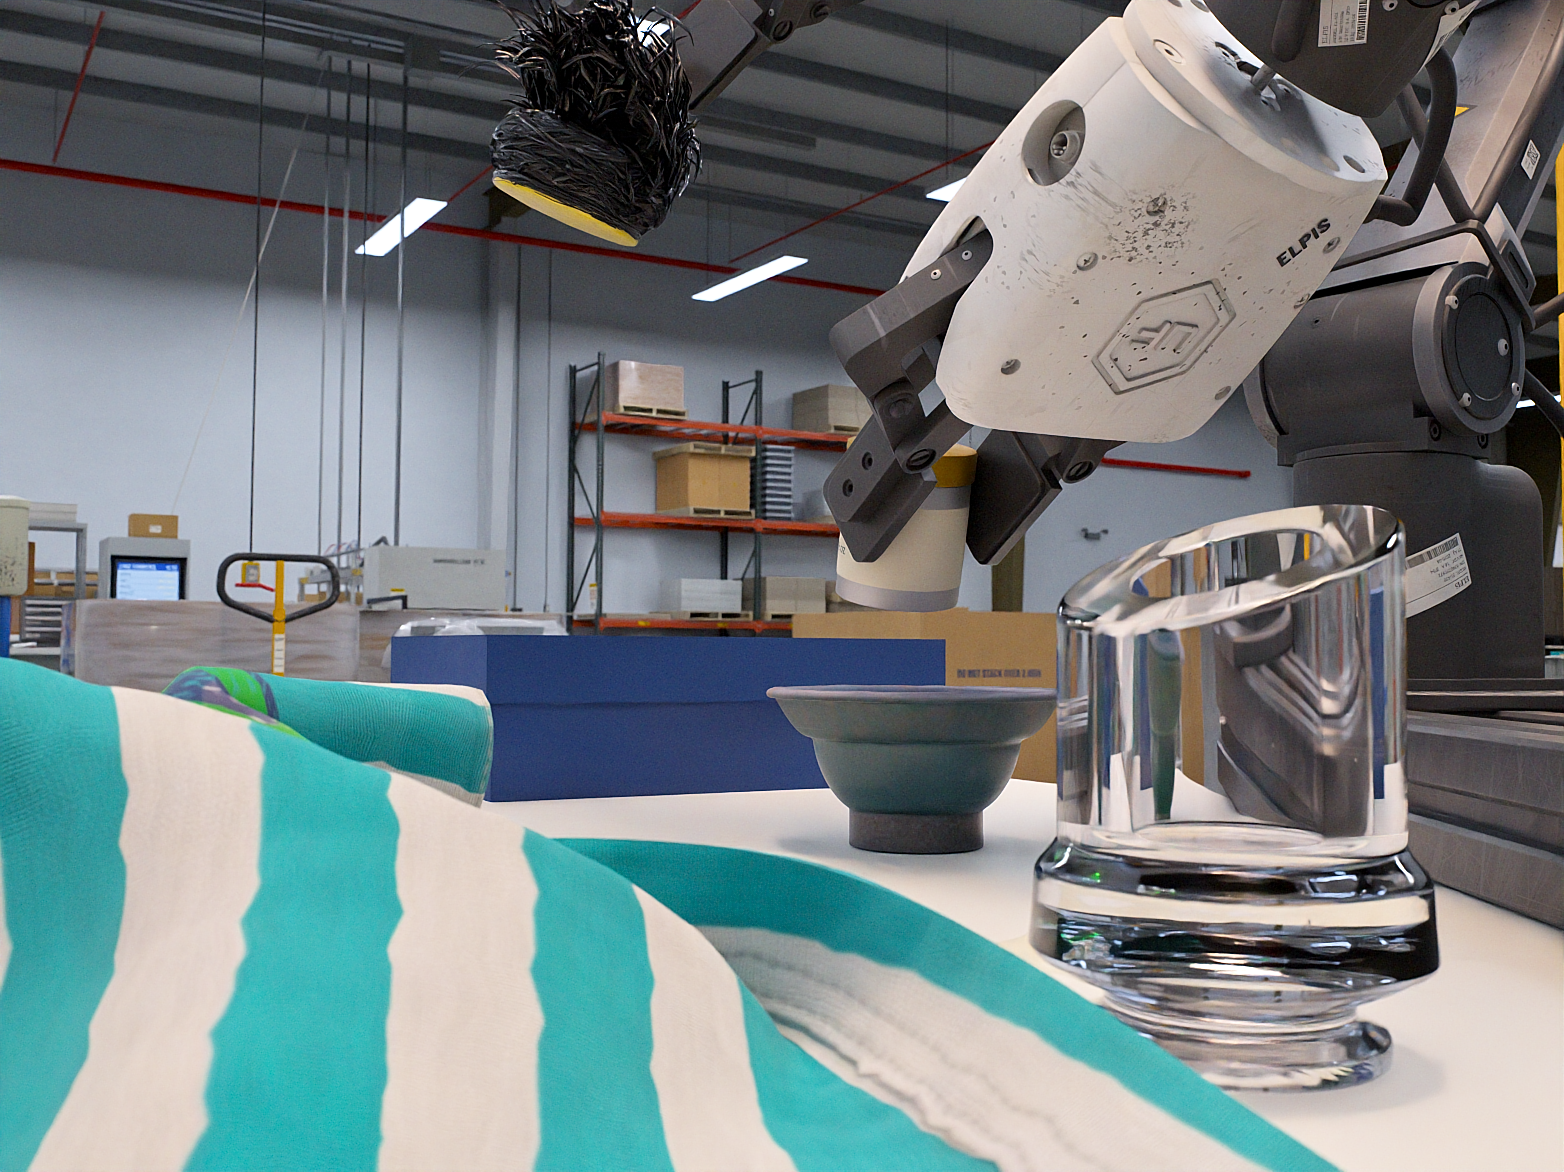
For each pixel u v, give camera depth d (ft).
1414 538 1.771
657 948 0.597
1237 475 90.728
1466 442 1.806
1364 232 1.976
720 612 68.598
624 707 2.011
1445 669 1.770
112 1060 0.466
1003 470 1.572
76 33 50.633
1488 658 1.811
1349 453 1.805
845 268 77.487
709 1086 0.557
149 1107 0.429
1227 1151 0.449
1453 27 1.122
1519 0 2.103
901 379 1.353
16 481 57.811
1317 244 1.284
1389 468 1.779
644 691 2.014
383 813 0.591
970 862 1.403
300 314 63.480
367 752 0.829
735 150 63.458
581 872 0.606
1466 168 1.919
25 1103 0.488
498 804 1.899
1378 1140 0.605
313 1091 0.448
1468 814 1.259
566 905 0.584
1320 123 1.225
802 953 0.655
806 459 75.915
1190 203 1.179
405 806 0.598
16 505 22.378
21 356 58.037
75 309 59.065
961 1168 0.497
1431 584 1.769
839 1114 0.572
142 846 0.570
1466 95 2.031
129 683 17.474
